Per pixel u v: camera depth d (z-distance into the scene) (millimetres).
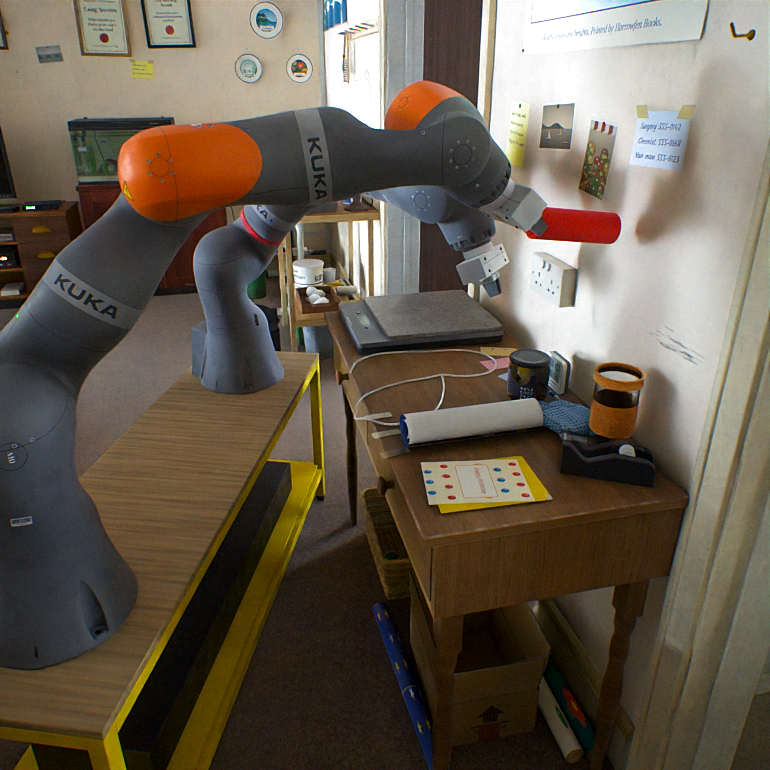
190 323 3866
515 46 1539
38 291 860
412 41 2718
